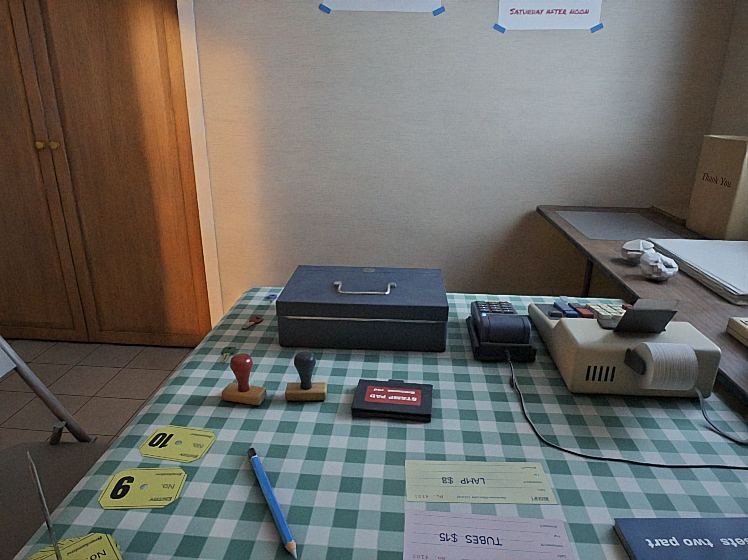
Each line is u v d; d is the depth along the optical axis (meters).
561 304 0.970
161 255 2.214
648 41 1.770
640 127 1.870
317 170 2.023
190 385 0.773
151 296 2.287
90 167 2.104
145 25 1.896
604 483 0.579
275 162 2.025
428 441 0.651
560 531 0.513
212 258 2.172
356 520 0.527
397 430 0.672
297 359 0.712
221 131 2.000
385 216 2.065
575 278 2.089
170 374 2.155
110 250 2.226
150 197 2.127
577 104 1.861
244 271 2.198
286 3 1.824
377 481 0.582
